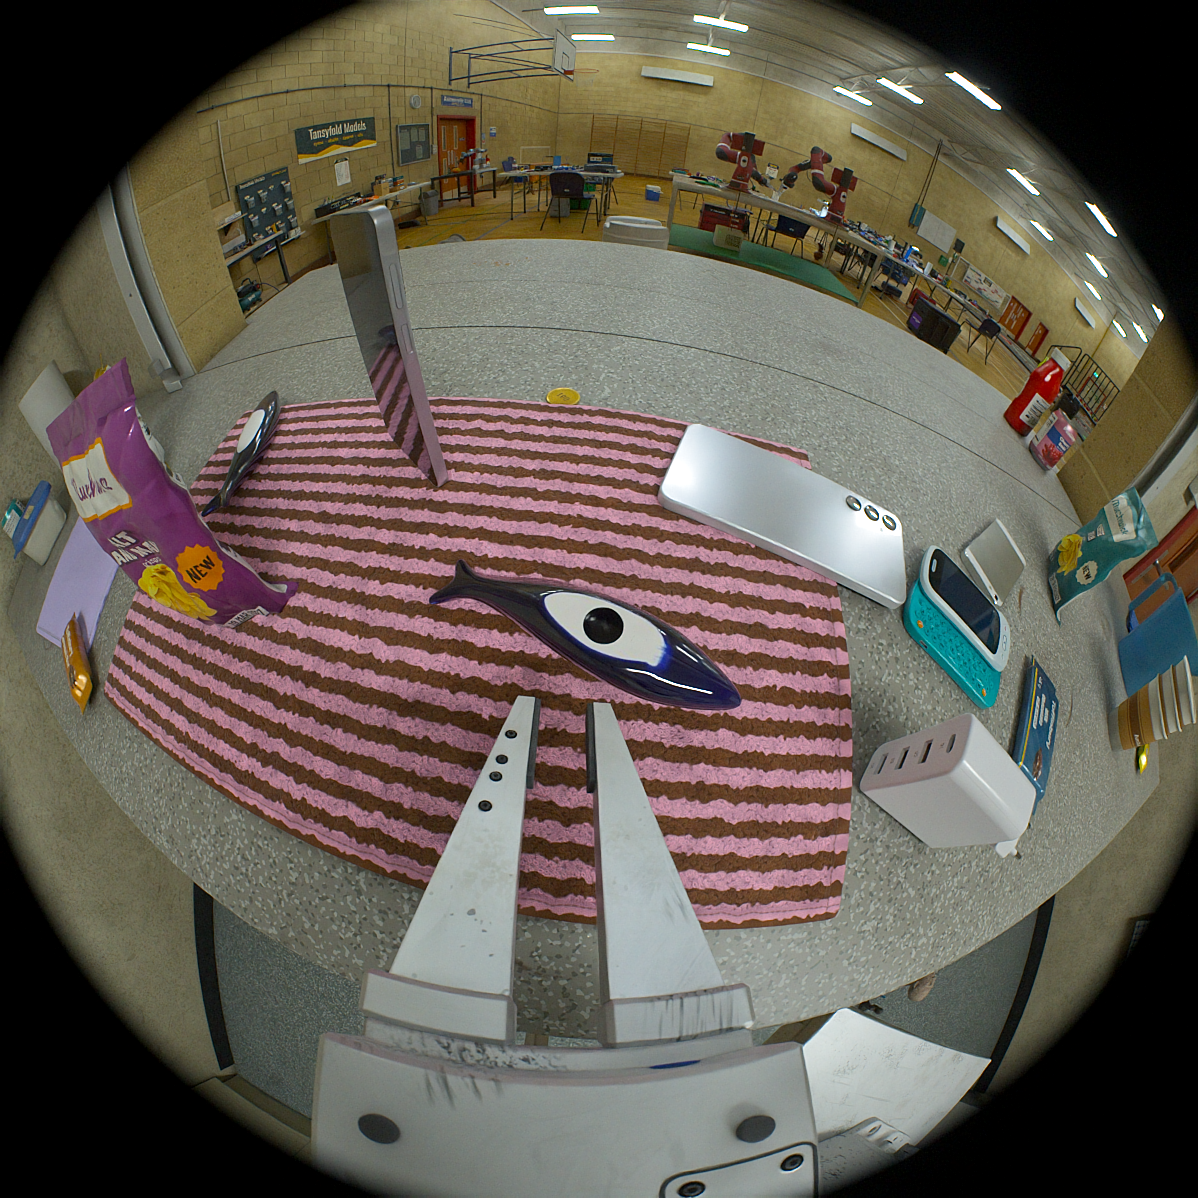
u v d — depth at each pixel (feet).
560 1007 0.373
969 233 21.321
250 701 0.524
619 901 0.247
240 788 0.451
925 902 0.433
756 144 5.159
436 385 0.939
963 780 0.340
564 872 0.471
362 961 0.367
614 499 0.764
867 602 0.722
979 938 0.358
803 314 1.441
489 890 0.241
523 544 0.705
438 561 0.678
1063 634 0.745
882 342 1.481
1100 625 0.798
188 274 0.726
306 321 1.225
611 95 20.239
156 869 1.403
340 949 0.369
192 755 0.452
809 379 1.118
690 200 19.972
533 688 0.592
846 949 0.410
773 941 0.431
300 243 8.224
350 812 0.474
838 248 17.215
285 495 0.731
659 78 17.193
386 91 5.494
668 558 0.711
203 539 0.393
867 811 0.531
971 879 0.439
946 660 0.642
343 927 0.391
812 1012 0.351
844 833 0.503
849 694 0.614
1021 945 1.789
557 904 0.447
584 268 1.439
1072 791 0.491
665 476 0.763
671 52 13.103
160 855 1.528
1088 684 0.659
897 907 0.438
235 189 3.805
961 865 0.459
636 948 0.212
